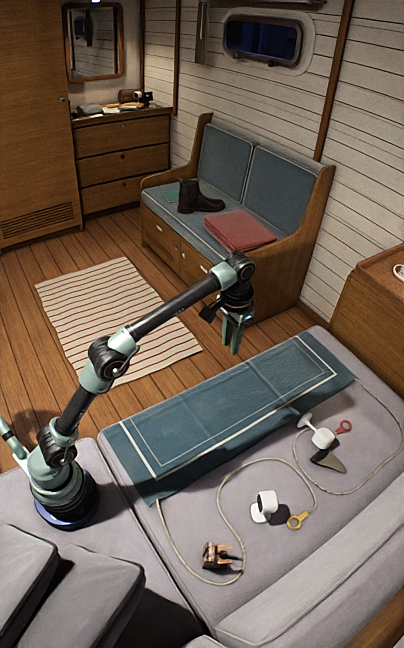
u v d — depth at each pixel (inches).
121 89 111.66
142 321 26.27
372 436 44.60
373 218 63.01
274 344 80.92
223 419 46.27
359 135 58.53
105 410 67.42
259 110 76.51
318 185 66.30
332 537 34.21
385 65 48.66
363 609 18.33
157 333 81.71
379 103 52.58
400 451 42.91
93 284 93.10
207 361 76.85
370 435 44.71
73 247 105.43
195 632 28.90
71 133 90.06
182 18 83.86
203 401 48.13
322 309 83.21
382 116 53.20
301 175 70.23
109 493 38.77
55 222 104.24
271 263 73.64
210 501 38.63
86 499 35.41
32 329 81.37
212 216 78.48
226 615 30.05
